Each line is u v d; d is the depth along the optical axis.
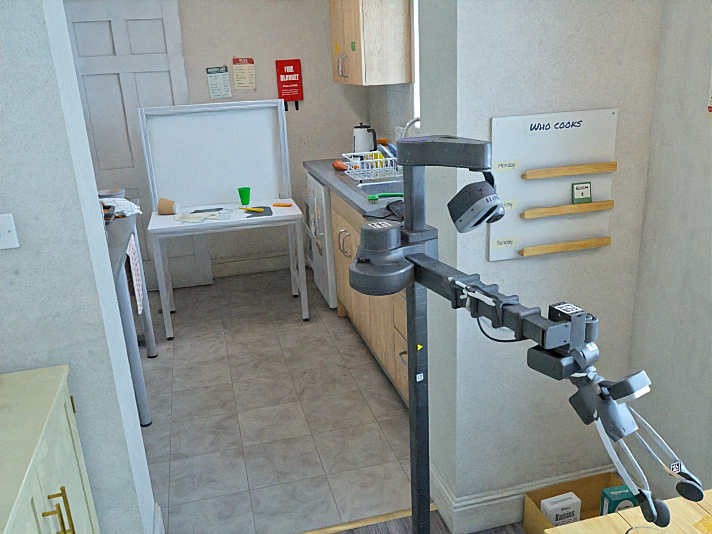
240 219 3.737
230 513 2.355
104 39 4.149
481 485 2.167
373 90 4.693
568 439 2.204
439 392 2.187
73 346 1.673
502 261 1.923
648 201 1.969
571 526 1.173
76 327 1.660
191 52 4.434
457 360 1.990
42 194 1.543
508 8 1.695
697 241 1.794
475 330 1.973
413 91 3.847
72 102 1.640
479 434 2.099
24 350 1.644
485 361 2.018
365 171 3.870
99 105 4.263
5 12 1.411
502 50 1.725
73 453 1.656
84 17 4.074
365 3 3.670
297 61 4.591
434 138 1.338
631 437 2.204
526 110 1.795
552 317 1.030
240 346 3.732
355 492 2.433
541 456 2.196
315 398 3.119
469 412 2.062
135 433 1.982
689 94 1.754
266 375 3.372
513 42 1.726
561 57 1.774
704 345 1.819
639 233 2.019
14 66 1.447
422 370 1.493
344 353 3.576
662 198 1.908
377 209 2.877
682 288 1.875
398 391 3.127
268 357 3.576
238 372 3.421
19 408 1.446
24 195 1.533
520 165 1.829
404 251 1.336
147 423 2.950
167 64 4.265
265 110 4.063
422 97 1.987
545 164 1.848
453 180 1.831
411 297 1.434
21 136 1.494
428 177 2.025
